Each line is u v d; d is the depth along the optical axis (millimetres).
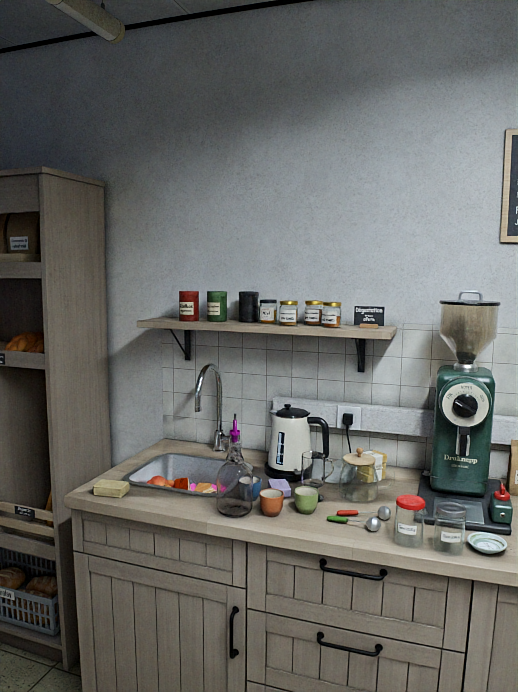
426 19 1752
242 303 1977
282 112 1949
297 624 1501
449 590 1348
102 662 1764
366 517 1556
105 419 2304
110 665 1754
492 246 1775
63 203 1977
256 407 2122
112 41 1809
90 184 2119
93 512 1652
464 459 1626
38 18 2005
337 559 1437
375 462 1808
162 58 2075
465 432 1488
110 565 1691
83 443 2168
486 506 1576
